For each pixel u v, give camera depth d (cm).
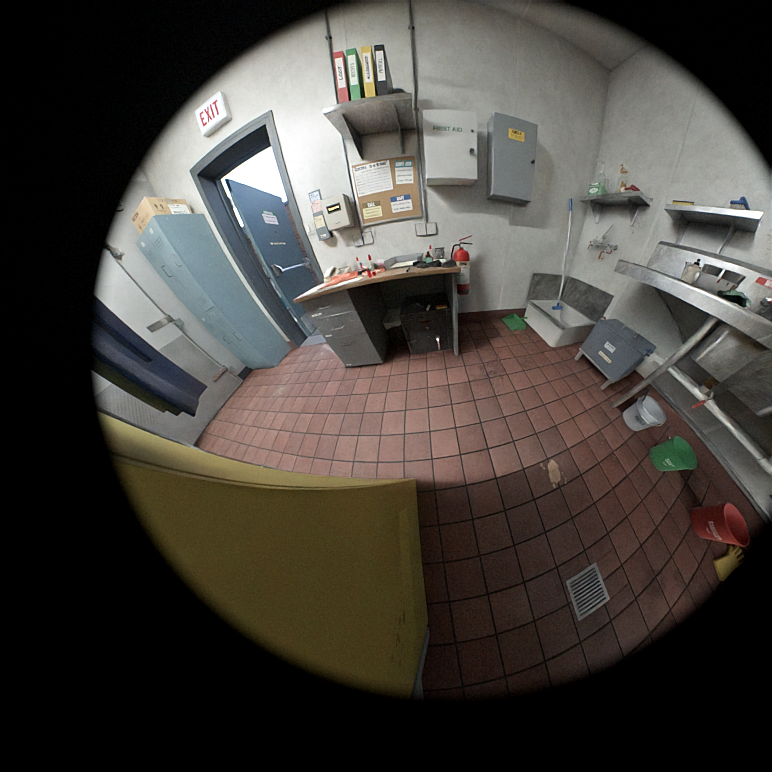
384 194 69.0
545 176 68.6
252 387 83.2
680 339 42.1
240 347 77.2
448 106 33.7
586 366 101.3
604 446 52.2
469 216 91.0
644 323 66.9
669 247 36.0
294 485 9.7
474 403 85.7
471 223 95.0
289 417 68.7
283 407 73.8
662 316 52.7
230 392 69.0
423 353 123.6
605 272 92.2
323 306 68.5
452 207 84.8
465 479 52.9
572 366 103.0
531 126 37.9
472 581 19.4
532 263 124.6
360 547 11.5
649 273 37.6
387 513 23.4
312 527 7.5
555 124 38.0
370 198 68.5
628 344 59.9
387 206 75.3
